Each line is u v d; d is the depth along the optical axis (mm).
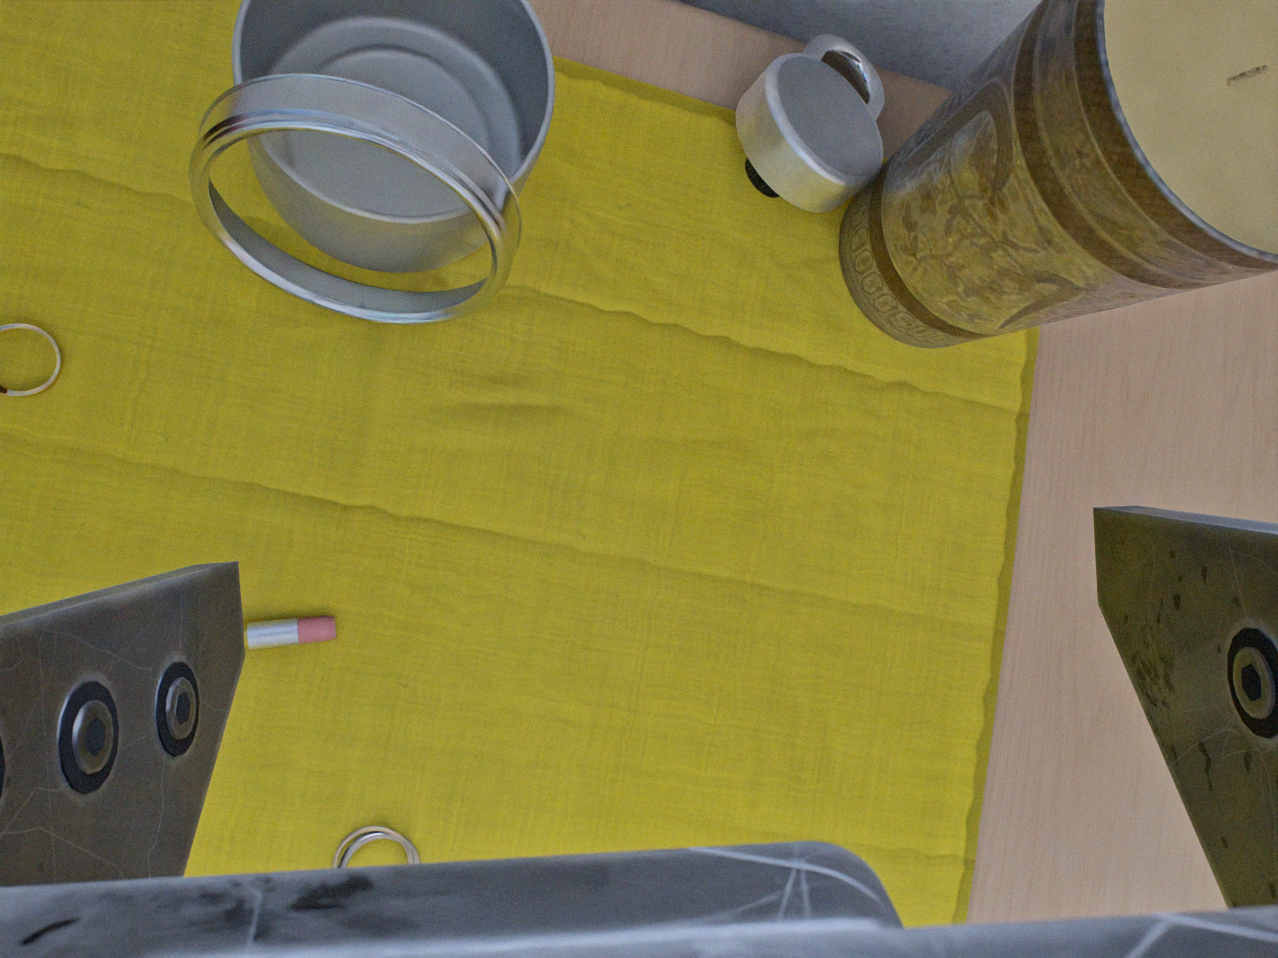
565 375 335
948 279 306
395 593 315
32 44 303
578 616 329
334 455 314
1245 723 84
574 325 337
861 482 358
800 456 353
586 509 333
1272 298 410
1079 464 381
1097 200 237
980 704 362
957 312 320
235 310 311
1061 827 366
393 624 314
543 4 345
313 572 310
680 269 348
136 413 302
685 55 356
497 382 329
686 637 337
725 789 336
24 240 298
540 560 327
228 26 318
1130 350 391
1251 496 399
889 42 412
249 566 306
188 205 310
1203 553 90
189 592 102
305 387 314
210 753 104
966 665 362
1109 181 230
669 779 332
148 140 309
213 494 305
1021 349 378
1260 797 83
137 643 91
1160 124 237
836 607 351
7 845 72
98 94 307
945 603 362
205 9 317
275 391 312
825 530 353
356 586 313
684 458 342
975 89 275
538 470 330
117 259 304
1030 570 372
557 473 331
